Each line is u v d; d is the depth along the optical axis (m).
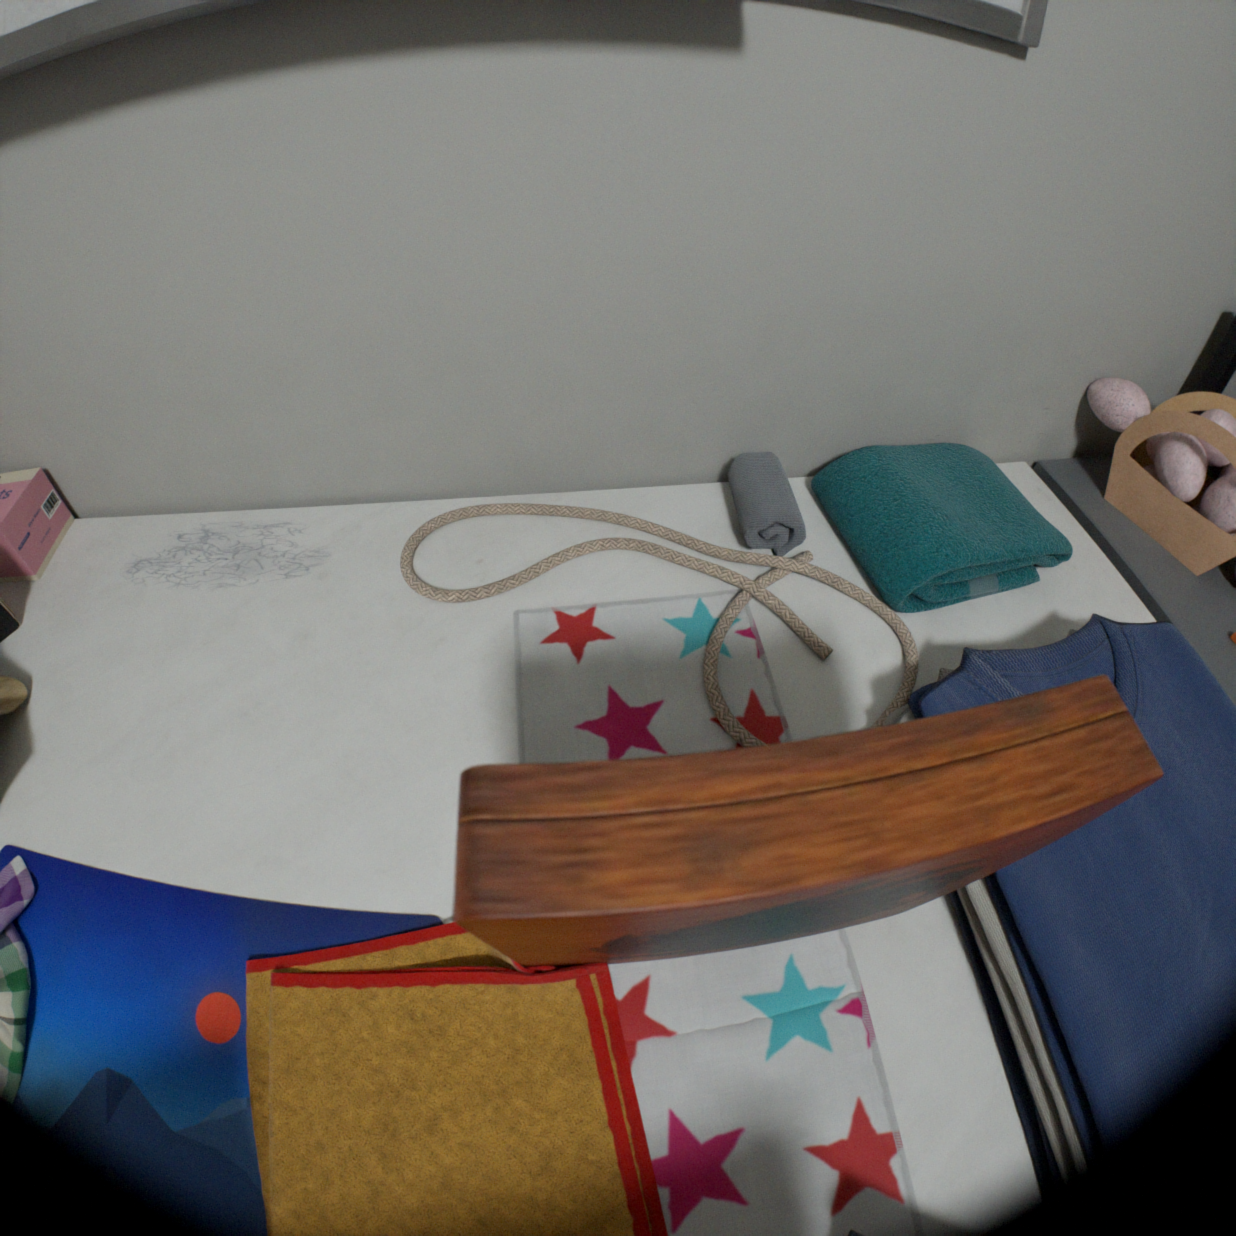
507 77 0.324
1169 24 0.283
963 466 0.506
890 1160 0.162
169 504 0.519
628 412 0.508
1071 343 0.497
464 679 0.396
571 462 0.538
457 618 0.437
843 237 0.415
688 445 0.539
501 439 0.513
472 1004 0.231
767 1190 0.159
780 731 0.363
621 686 0.393
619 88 0.335
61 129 0.286
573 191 0.379
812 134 0.361
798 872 0.117
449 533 0.506
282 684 0.383
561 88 0.332
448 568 0.475
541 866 0.120
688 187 0.383
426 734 0.362
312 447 0.496
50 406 0.426
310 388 0.457
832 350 0.484
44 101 0.270
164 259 0.365
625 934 0.144
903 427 0.551
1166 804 0.237
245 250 0.373
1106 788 0.121
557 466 0.540
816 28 0.312
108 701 0.354
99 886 0.251
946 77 0.331
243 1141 0.164
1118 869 0.216
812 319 0.462
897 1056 0.203
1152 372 0.533
